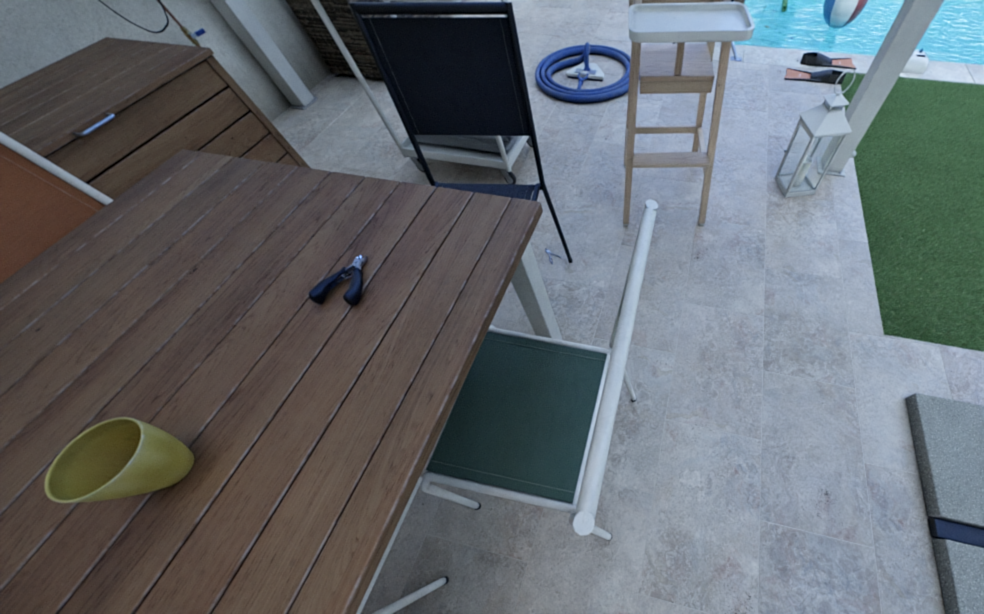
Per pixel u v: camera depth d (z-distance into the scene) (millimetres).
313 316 533
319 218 639
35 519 402
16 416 463
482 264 579
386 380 479
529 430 762
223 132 1534
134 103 1279
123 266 589
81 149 1186
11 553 385
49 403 473
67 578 373
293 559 378
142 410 464
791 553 1033
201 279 573
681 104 2230
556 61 2513
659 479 1139
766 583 999
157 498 410
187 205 662
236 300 551
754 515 1084
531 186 1163
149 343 514
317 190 678
